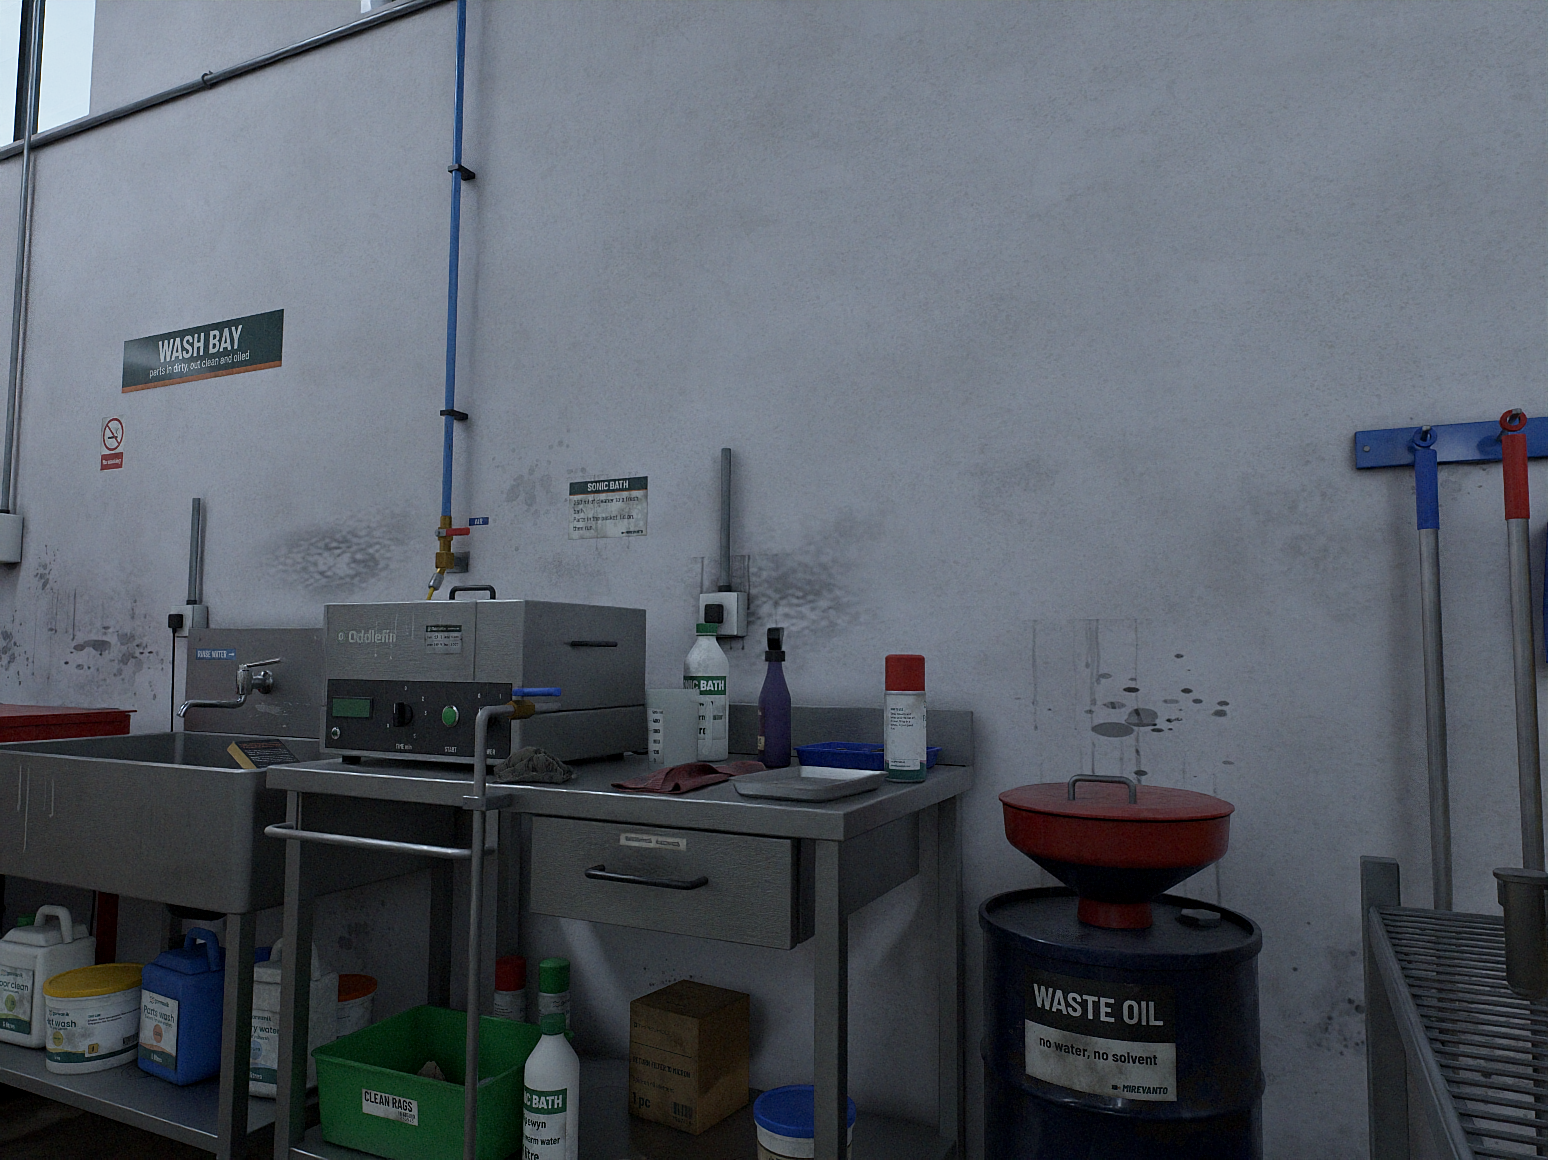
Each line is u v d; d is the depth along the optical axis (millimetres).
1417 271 1626
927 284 1986
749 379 2145
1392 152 1653
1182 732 1731
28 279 3357
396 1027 1943
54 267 3296
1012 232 1919
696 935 1401
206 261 2959
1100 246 1846
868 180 2057
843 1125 1329
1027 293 1899
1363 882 1009
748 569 2116
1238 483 1720
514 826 2268
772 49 2176
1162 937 1402
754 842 1372
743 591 2117
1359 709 1620
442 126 2584
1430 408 1606
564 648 1747
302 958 1772
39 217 3354
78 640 3104
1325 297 1681
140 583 2991
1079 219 1866
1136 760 1760
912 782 1597
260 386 2819
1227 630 1711
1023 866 1831
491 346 2463
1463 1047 1531
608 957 2200
